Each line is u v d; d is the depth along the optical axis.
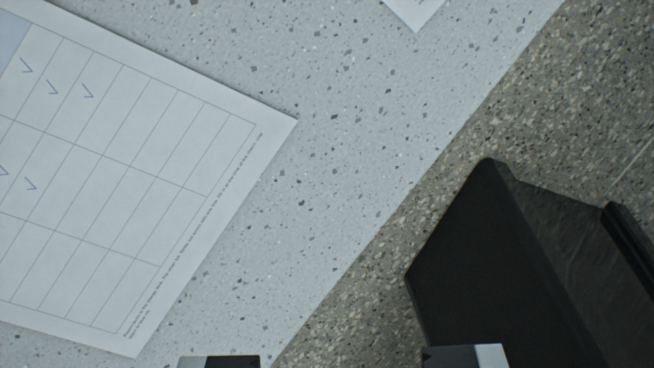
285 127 0.748
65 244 0.734
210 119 0.724
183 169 0.736
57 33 0.657
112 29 0.670
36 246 0.727
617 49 2.022
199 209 0.757
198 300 0.800
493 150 2.040
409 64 0.760
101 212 0.731
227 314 0.816
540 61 1.973
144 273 0.768
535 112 2.029
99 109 0.692
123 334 0.789
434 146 0.804
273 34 0.711
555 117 2.053
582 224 2.122
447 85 0.781
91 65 0.675
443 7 0.746
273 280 0.815
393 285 2.125
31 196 0.706
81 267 0.747
